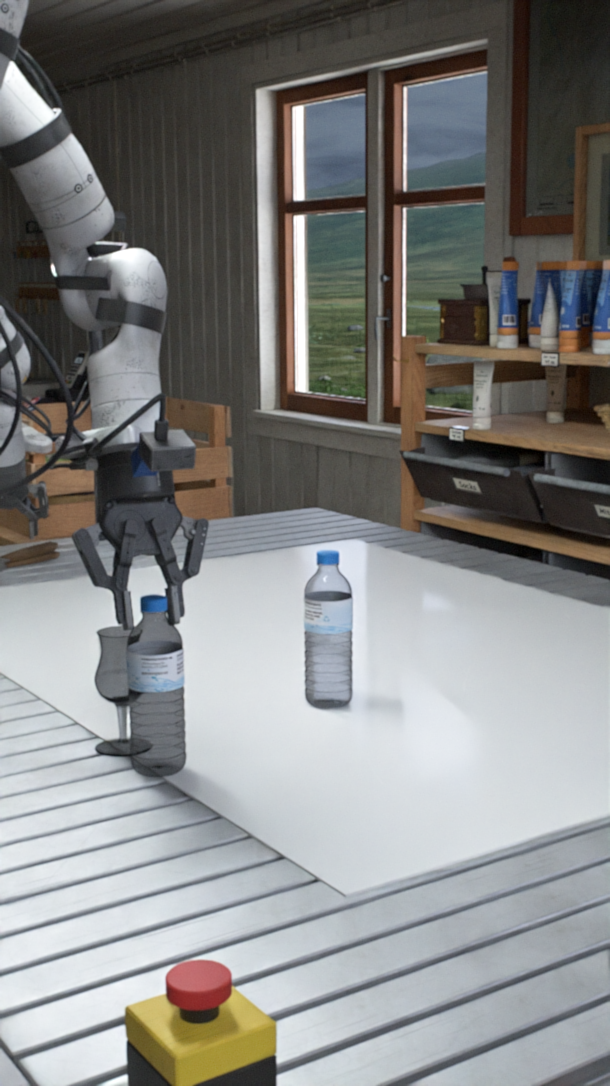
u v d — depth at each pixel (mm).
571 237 3107
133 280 1325
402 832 1208
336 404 4098
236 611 1996
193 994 797
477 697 1586
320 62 3832
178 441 1232
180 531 2627
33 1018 918
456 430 2706
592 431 2634
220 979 811
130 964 988
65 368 5579
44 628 1912
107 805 1283
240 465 4479
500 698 1581
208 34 4309
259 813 1253
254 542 2514
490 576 2206
